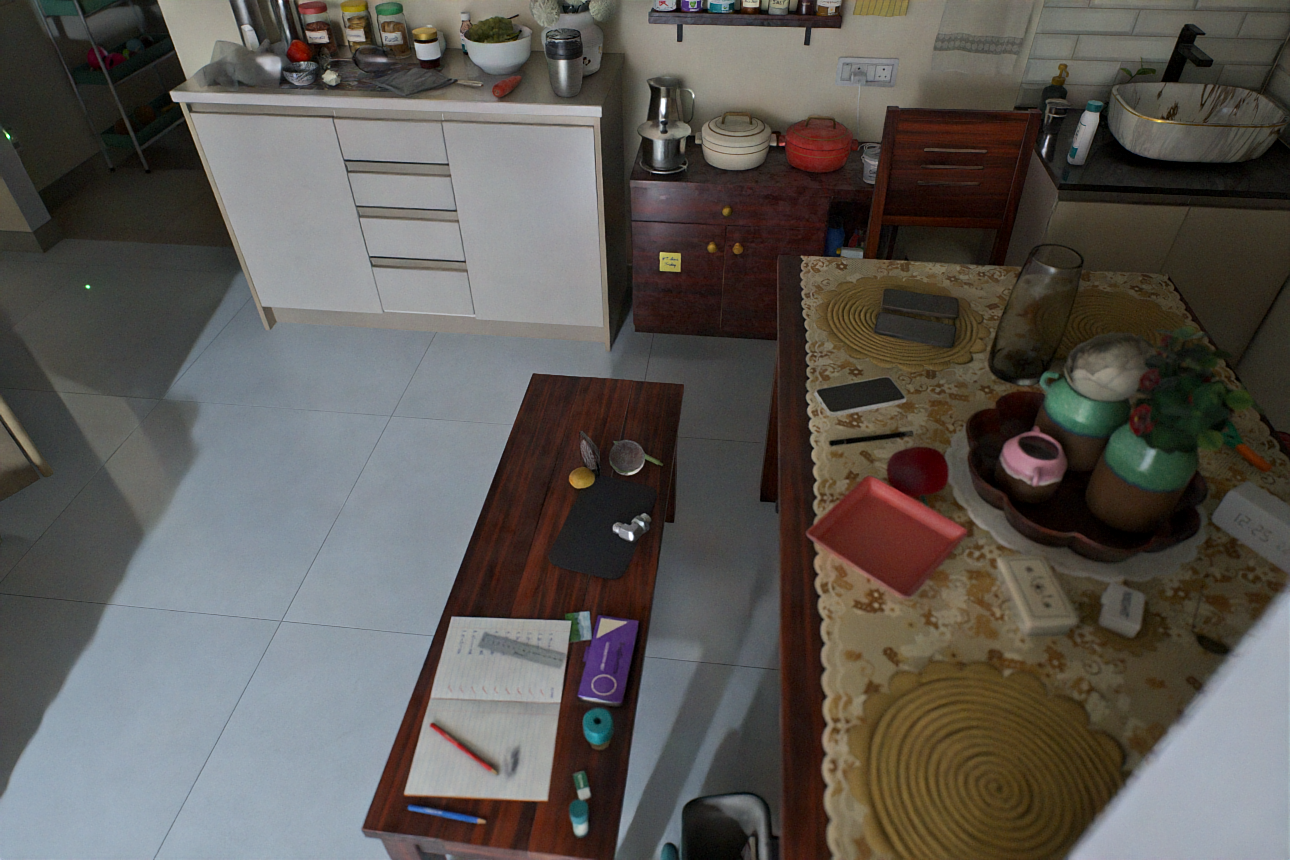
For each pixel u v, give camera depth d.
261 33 2.690
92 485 2.447
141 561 2.227
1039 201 2.429
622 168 2.911
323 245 2.778
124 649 2.019
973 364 1.617
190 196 3.894
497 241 2.689
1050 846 0.928
